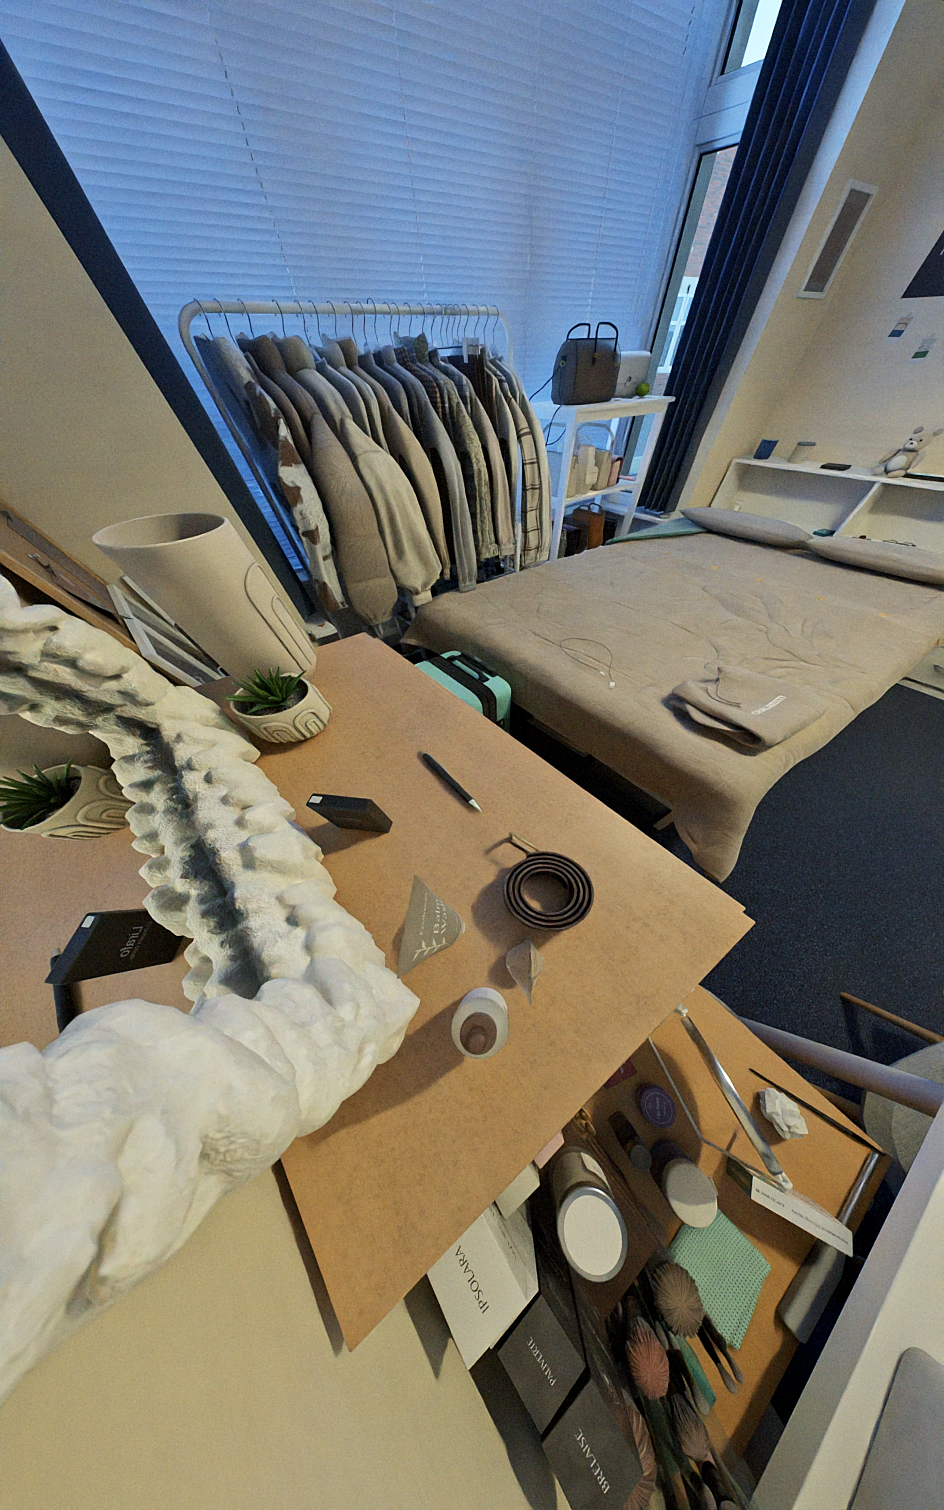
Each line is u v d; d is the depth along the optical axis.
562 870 0.362
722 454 1.967
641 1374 0.290
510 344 1.278
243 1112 0.126
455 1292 0.259
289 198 0.986
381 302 1.222
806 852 1.342
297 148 0.940
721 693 1.048
